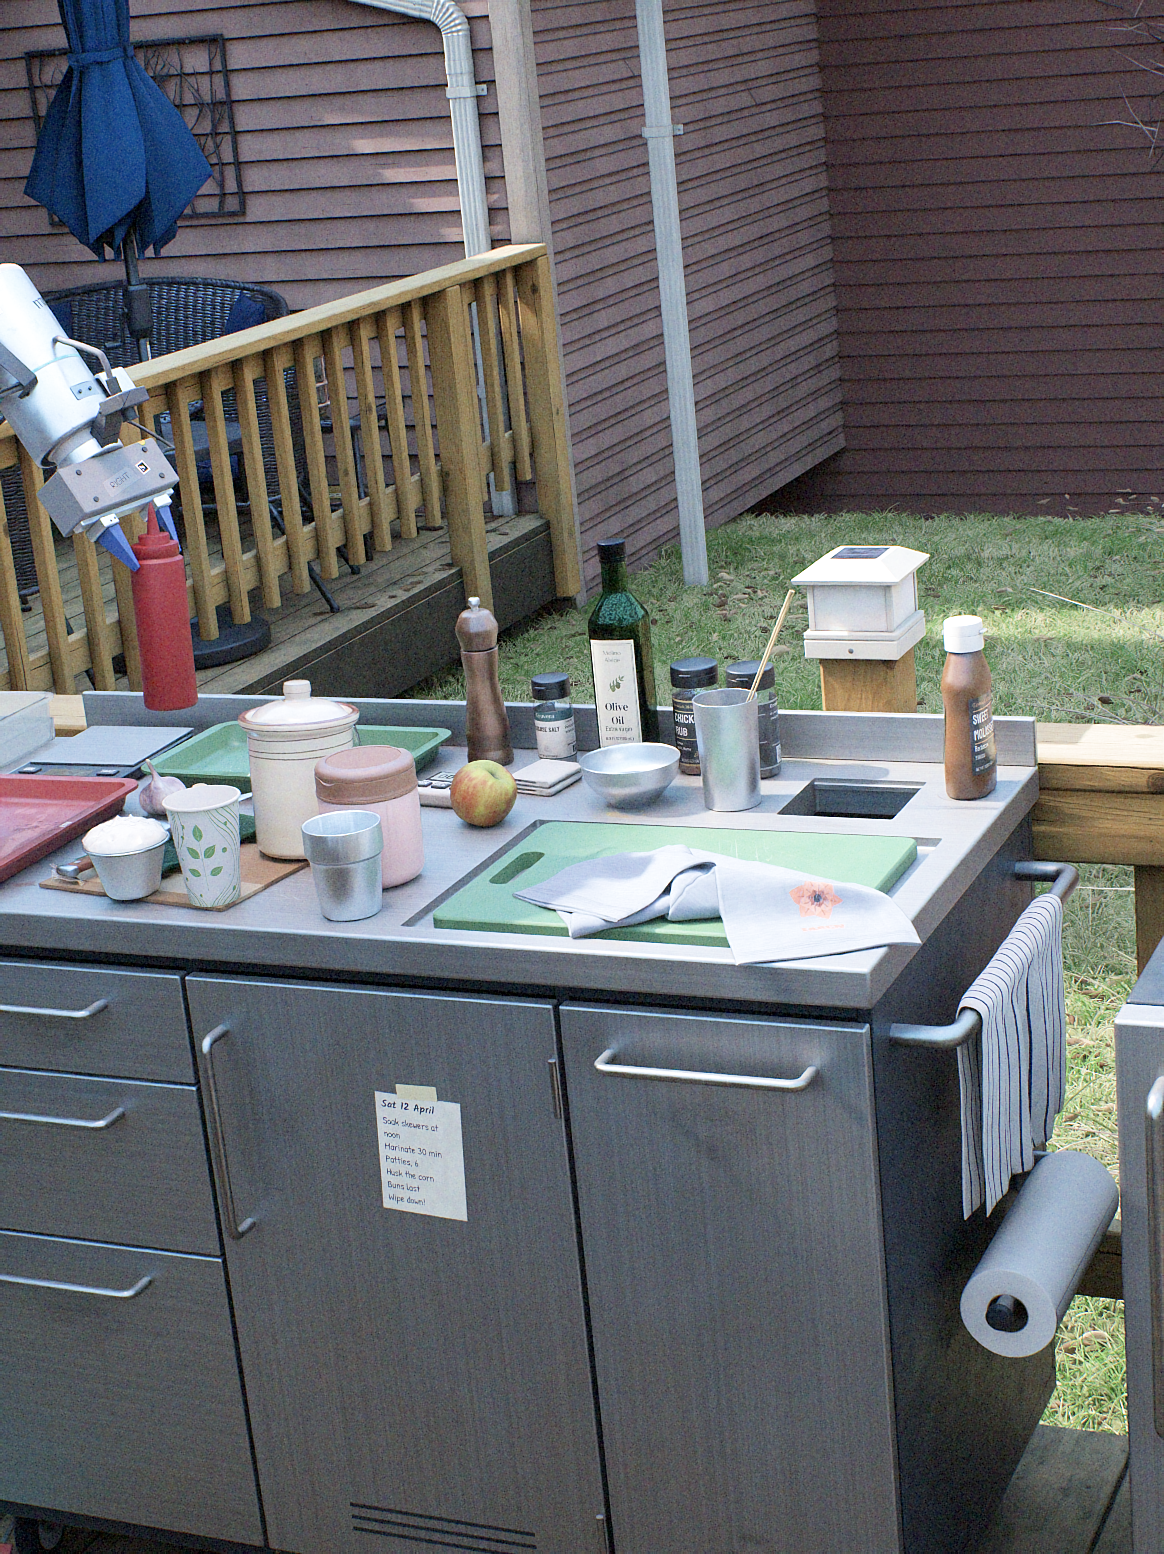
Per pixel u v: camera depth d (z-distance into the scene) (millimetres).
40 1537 3210
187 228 9291
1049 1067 2732
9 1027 2866
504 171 8740
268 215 9137
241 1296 2852
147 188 7183
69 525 2669
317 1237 2786
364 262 9051
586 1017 2569
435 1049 2651
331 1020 2692
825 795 2985
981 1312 2702
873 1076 2487
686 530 9323
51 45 9272
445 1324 2753
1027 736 2937
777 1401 2618
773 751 2988
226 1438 2924
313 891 2772
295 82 8946
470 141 8690
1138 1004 2424
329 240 9075
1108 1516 3130
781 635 8697
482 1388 2760
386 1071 2684
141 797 3061
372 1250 2762
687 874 2583
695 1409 2661
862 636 3056
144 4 9080
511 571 8695
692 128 9982
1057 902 2785
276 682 7360
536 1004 2589
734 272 10405
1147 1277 2451
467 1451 2794
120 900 2802
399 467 7996
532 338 8768
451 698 8249
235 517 7128
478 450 8440
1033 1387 3079
